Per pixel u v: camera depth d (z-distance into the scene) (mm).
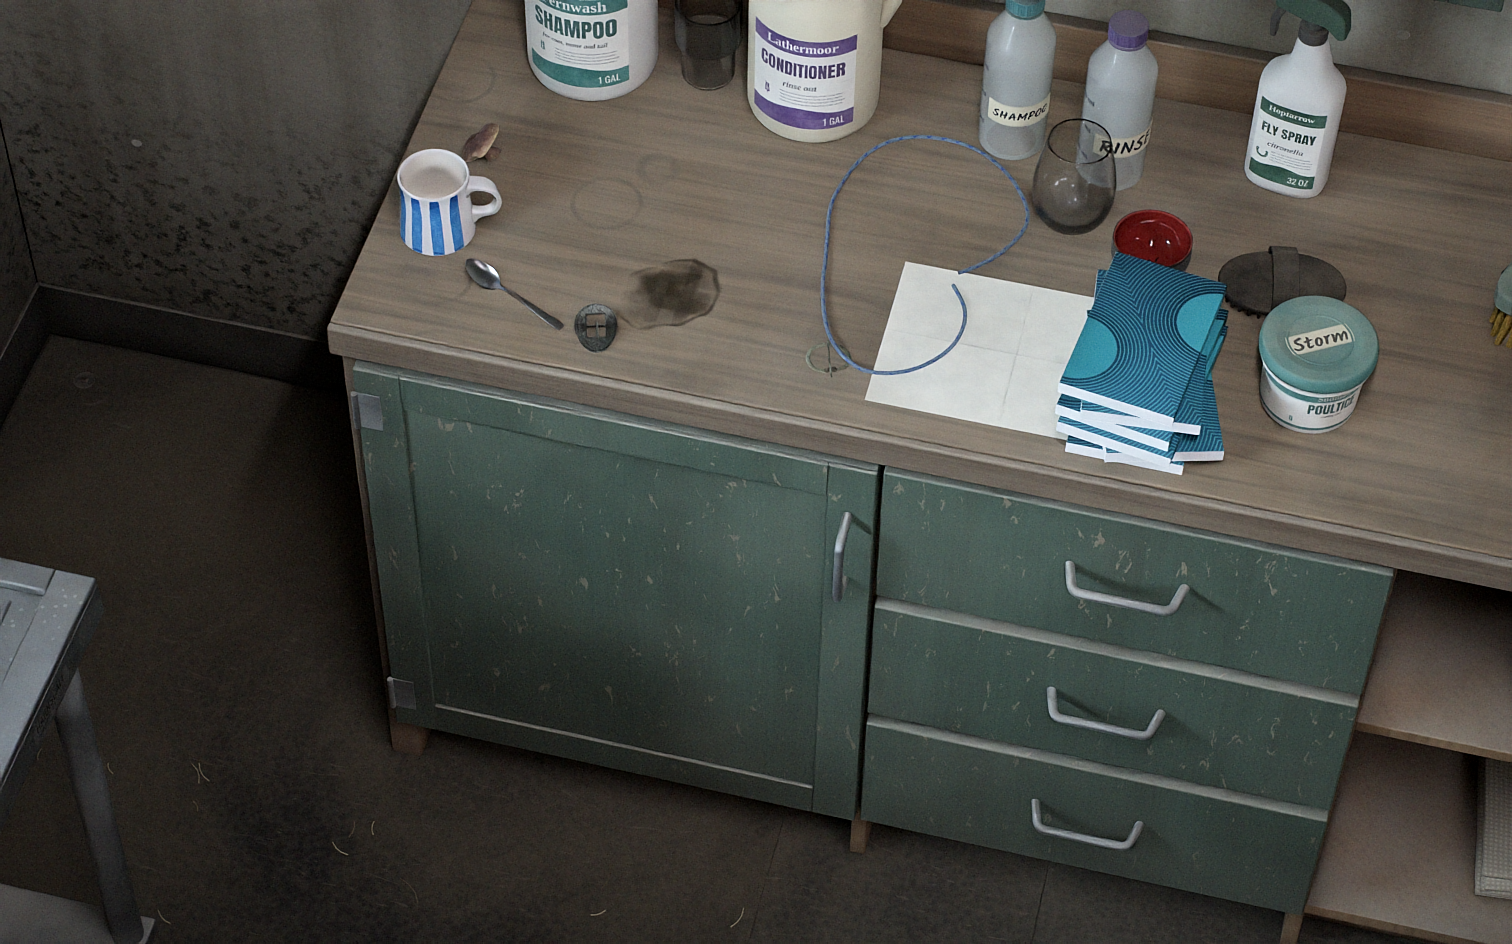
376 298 3660
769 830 4256
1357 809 4159
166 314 4697
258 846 4231
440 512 3860
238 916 4163
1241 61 3803
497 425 3696
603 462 3710
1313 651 3646
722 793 4292
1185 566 3589
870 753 4015
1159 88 3867
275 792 4284
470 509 3841
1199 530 3550
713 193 3771
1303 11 3593
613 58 3812
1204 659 3706
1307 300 3542
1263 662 3683
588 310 3645
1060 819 4021
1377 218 3758
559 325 3633
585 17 3755
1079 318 3653
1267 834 3936
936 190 3778
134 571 4514
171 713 4363
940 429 3548
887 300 3668
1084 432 3491
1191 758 3857
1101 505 3529
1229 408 3572
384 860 4220
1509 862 4085
